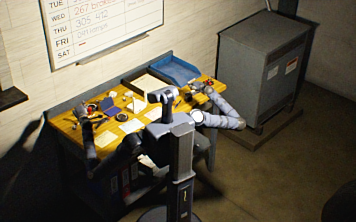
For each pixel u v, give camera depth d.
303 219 3.852
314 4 5.049
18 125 3.165
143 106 3.411
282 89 4.537
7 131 3.123
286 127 4.804
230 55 4.271
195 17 4.069
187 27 4.045
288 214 3.887
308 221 3.838
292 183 4.171
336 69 5.191
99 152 3.038
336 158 4.454
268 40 4.148
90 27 3.227
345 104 5.156
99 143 3.105
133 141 2.735
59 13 2.998
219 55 4.368
